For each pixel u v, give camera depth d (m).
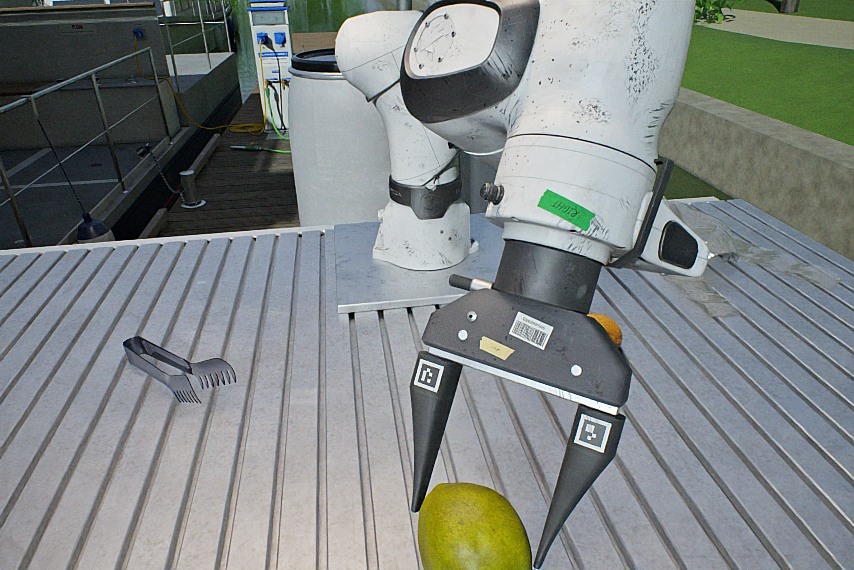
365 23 0.811
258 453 0.621
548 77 0.314
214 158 4.362
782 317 0.844
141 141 4.824
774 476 0.581
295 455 0.618
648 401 0.686
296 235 1.132
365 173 2.058
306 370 0.750
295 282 0.987
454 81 0.338
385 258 0.993
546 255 0.313
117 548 0.518
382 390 0.712
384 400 0.695
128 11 4.756
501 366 0.326
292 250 1.072
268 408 0.685
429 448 0.348
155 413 0.679
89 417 0.674
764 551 0.506
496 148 0.394
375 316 0.864
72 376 0.744
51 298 0.942
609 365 0.304
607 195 0.297
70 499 0.568
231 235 1.145
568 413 0.670
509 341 0.325
